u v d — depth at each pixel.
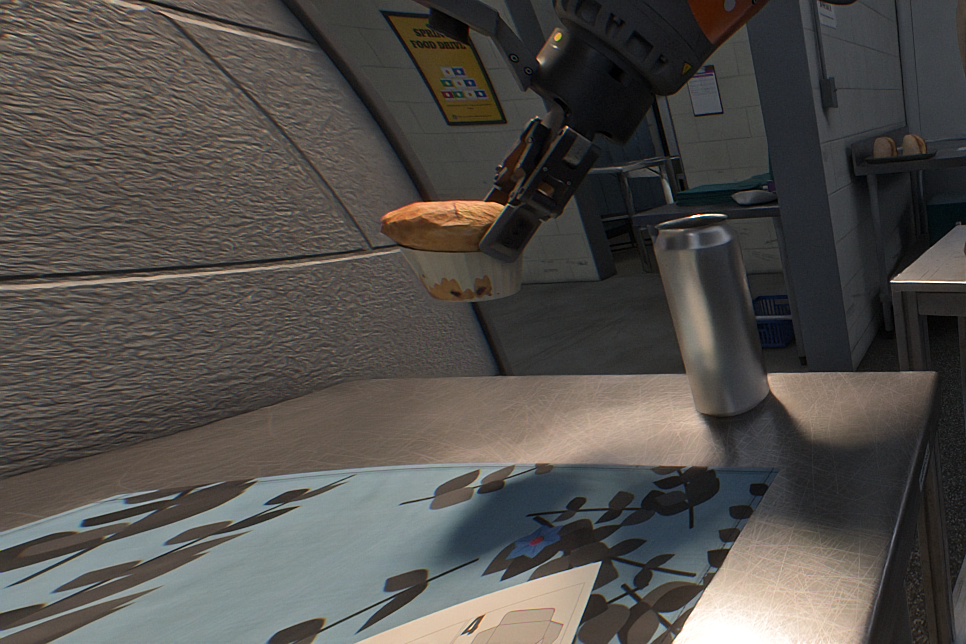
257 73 0.675
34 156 0.596
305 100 0.694
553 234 4.742
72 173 0.603
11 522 0.508
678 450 0.456
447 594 0.342
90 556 0.451
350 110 0.720
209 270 0.633
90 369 0.599
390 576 0.366
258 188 0.659
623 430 0.496
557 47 0.416
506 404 0.572
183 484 0.516
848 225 2.608
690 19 0.430
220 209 0.642
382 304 0.723
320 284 0.682
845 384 0.533
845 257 2.547
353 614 0.345
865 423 0.463
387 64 4.464
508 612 0.319
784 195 2.336
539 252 4.833
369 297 0.713
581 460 0.458
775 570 0.324
